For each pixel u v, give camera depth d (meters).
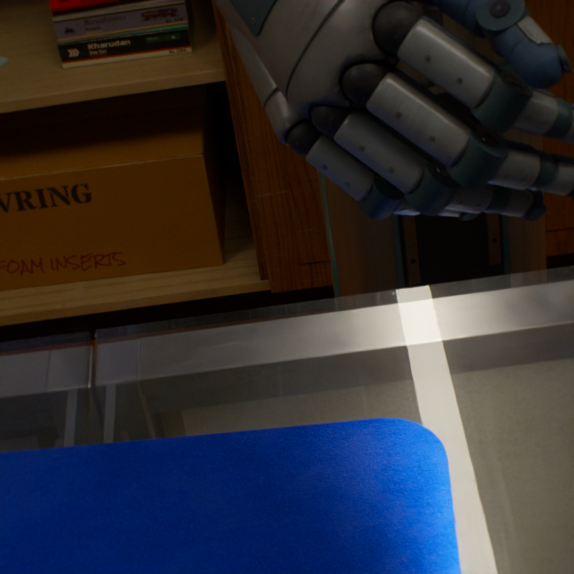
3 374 0.795
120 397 0.785
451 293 1.429
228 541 0.667
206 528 0.674
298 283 2.180
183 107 2.220
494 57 1.294
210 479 0.698
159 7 2.011
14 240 2.204
